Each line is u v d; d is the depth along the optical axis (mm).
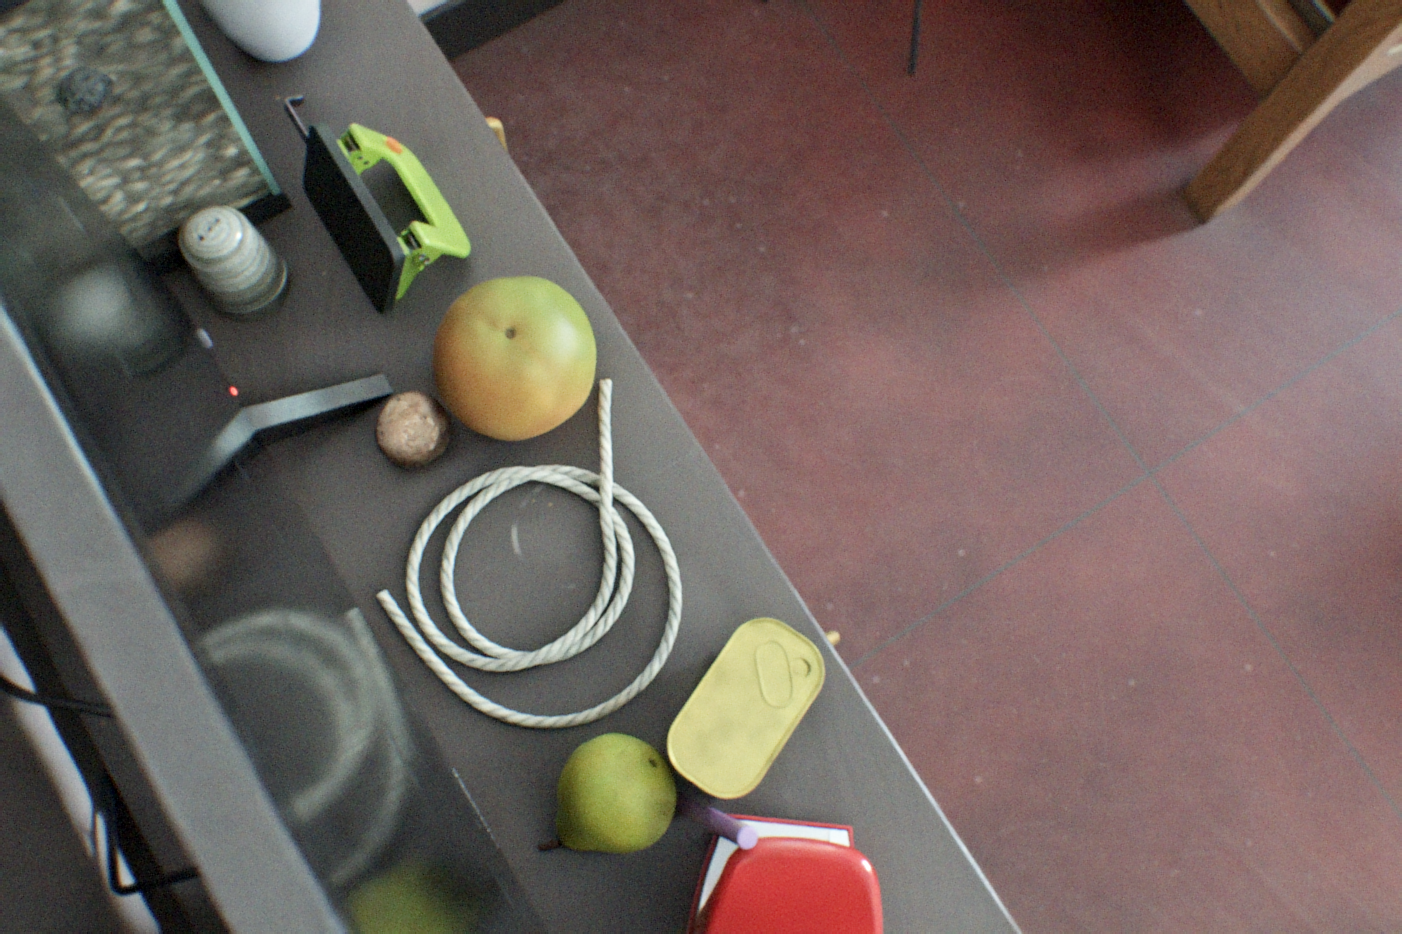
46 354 351
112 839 733
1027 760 1393
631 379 848
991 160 1572
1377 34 1192
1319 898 1371
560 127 1557
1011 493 1468
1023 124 1587
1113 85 1606
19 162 497
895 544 1447
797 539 1443
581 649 796
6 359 336
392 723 589
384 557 811
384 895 363
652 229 1529
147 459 401
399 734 590
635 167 1548
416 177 851
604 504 811
